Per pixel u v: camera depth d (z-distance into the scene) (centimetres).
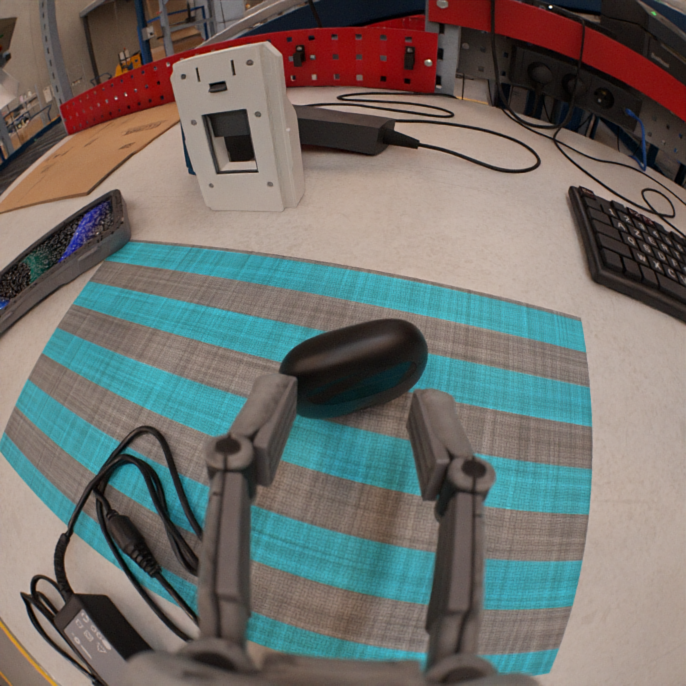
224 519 5.5
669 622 5.8
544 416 14.7
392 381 12.8
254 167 22.3
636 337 17.1
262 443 7.8
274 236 22.8
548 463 13.3
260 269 20.8
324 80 45.5
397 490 13.3
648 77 23.2
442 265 20.7
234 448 7.3
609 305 18.7
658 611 6.8
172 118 43.1
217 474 6.6
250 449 7.5
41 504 11.8
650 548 9.6
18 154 82.2
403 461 14.0
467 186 26.4
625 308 18.5
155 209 26.6
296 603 10.5
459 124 34.7
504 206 24.8
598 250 19.9
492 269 20.5
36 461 13.2
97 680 5.2
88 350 17.8
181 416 15.4
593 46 25.0
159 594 10.2
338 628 9.9
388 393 13.5
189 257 22.0
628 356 16.4
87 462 13.6
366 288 19.6
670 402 14.2
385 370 12.3
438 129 34.2
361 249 21.7
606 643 7.0
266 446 7.8
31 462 13.1
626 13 20.5
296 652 9.2
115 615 8.6
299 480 13.7
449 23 32.0
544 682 6.7
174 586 10.6
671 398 14.3
